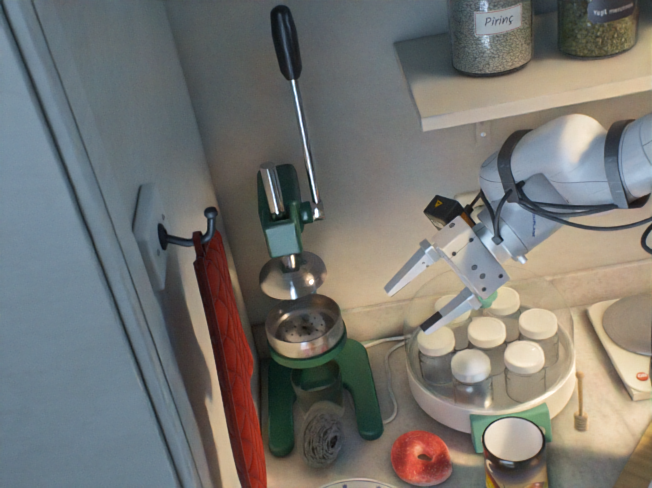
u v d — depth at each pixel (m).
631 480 1.225
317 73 1.288
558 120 1.030
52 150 0.612
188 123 1.236
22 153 0.611
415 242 1.466
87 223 0.655
